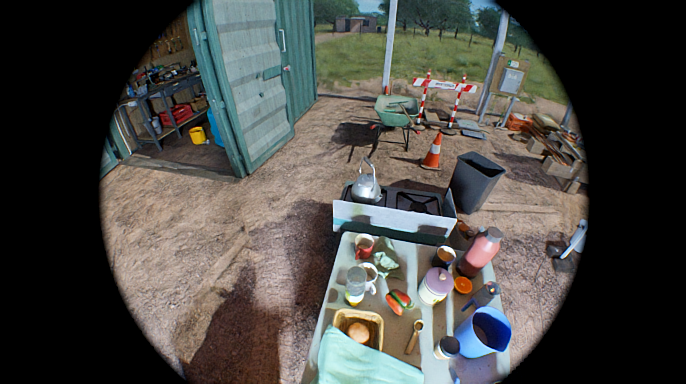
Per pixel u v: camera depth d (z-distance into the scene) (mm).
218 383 1035
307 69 3914
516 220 2030
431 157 2630
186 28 3373
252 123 2356
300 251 1762
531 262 1658
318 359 619
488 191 1933
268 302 1439
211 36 1555
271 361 1163
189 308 1365
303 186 2400
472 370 601
